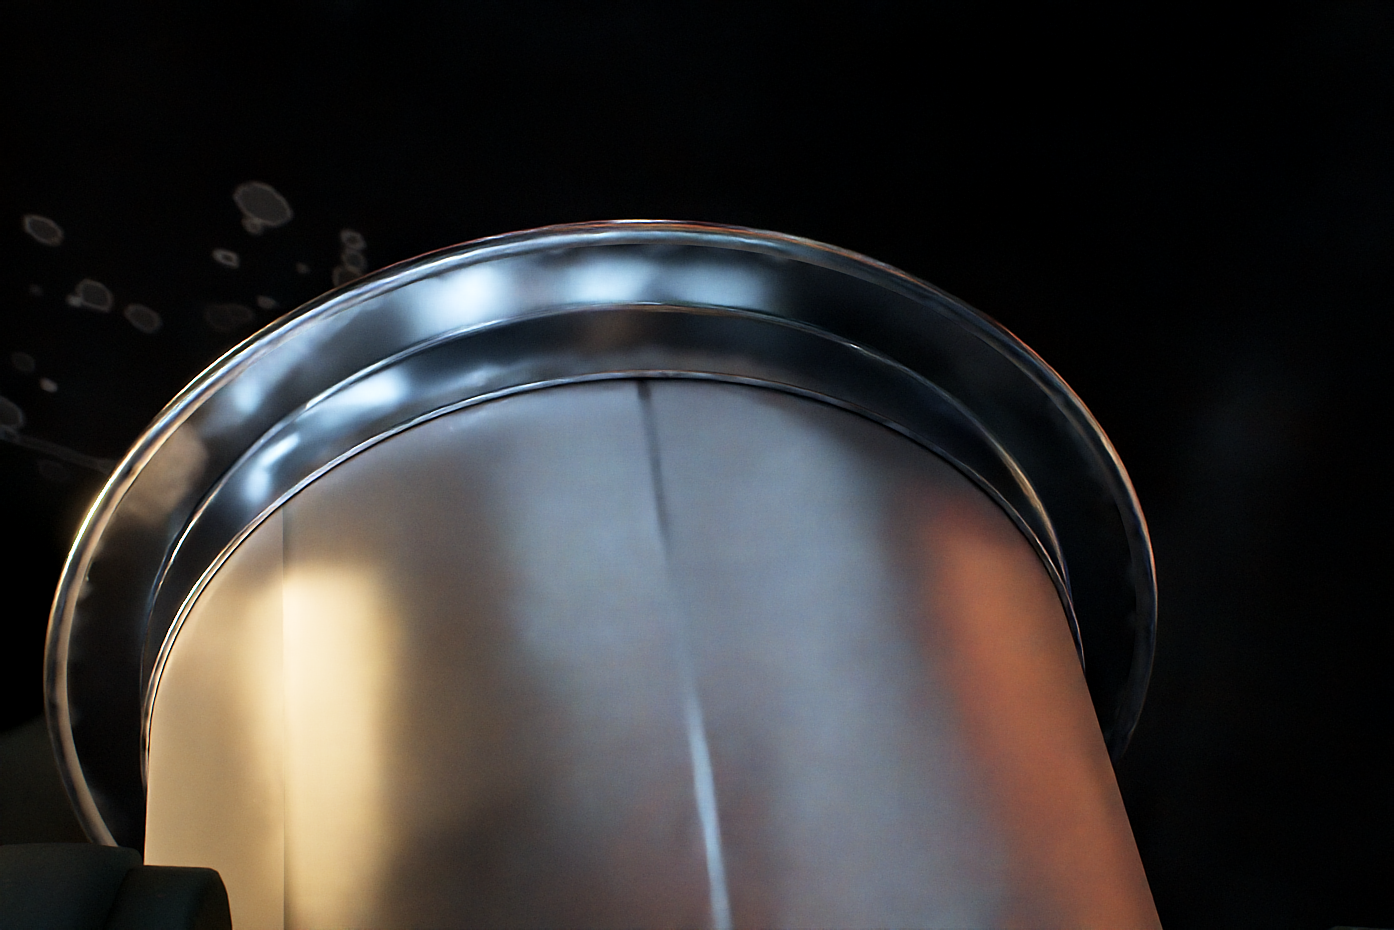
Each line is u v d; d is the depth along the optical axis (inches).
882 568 5.73
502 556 5.62
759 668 5.37
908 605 5.68
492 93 12.14
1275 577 12.59
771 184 12.03
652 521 5.65
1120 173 11.52
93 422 14.04
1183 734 13.33
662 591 5.50
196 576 6.20
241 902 5.36
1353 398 11.89
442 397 6.00
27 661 15.30
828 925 4.91
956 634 5.70
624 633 5.41
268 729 5.62
